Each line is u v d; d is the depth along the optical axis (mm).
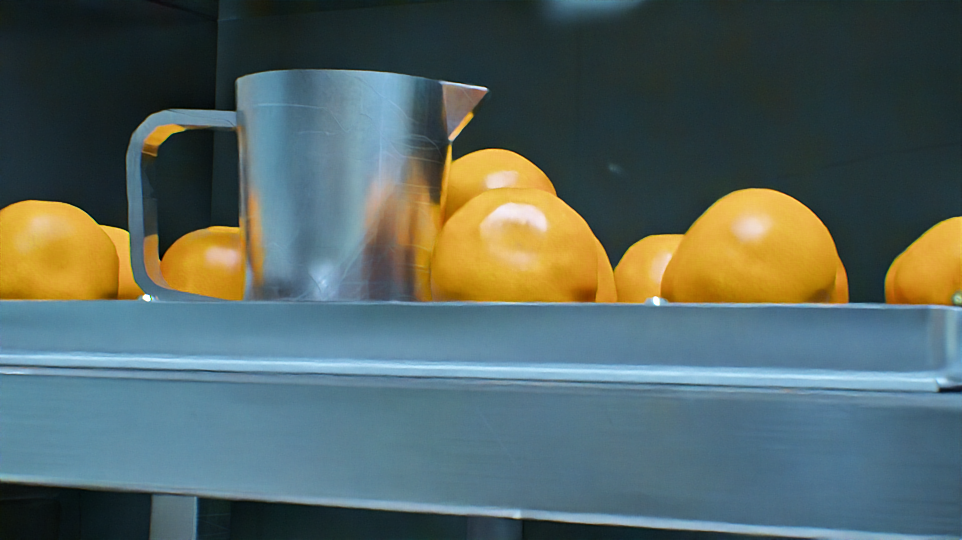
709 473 512
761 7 1120
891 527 486
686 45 1142
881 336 542
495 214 647
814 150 1098
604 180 1163
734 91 1125
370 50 1255
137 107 1220
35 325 700
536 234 644
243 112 738
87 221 755
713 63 1133
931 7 1069
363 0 1211
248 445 588
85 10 1177
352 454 569
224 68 1313
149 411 608
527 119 1193
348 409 570
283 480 580
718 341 567
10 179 1120
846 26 1093
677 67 1144
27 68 1132
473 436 549
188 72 1266
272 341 647
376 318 627
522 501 539
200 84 1277
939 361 534
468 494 548
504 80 1203
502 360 602
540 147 1187
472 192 792
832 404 496
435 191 739
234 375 594
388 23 1249
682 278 621
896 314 540
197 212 1274
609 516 526
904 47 1075
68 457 623
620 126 1160
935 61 1066
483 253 642
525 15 1198
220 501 1235
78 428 622
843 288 763
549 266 641
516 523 898
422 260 734
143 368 669
